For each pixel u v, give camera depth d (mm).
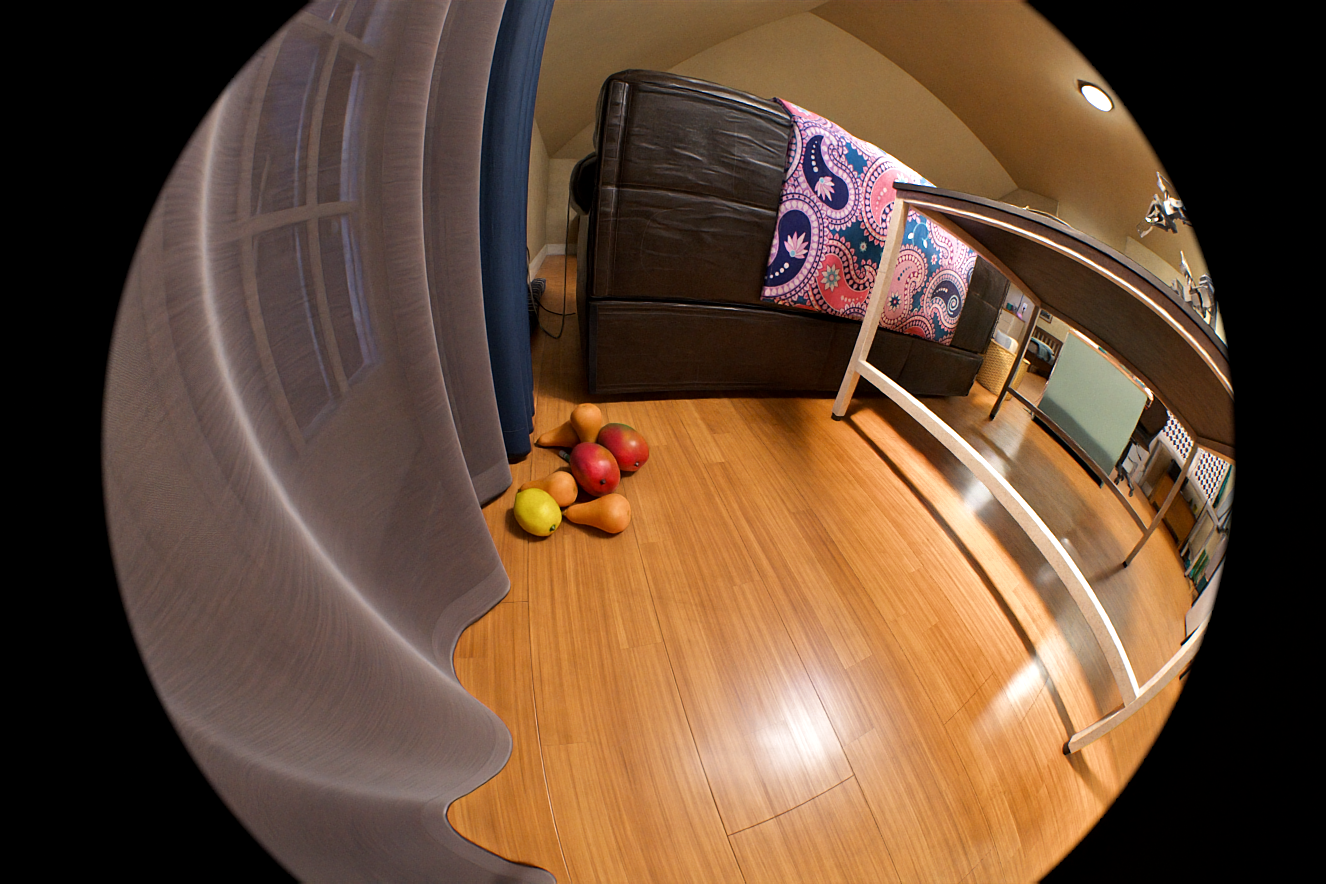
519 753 288
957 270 895
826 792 264
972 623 459
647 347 864
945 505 749
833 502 723
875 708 358
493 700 336
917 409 711
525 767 274
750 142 589
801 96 2109
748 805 261
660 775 293
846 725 343
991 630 437
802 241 753
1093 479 1071
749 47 1582
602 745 318
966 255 857
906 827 187
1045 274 533
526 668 384
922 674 392
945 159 2402
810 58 1592
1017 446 1160
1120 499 565
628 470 704
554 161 2952
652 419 908
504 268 473
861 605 511
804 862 182
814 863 178
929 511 725
